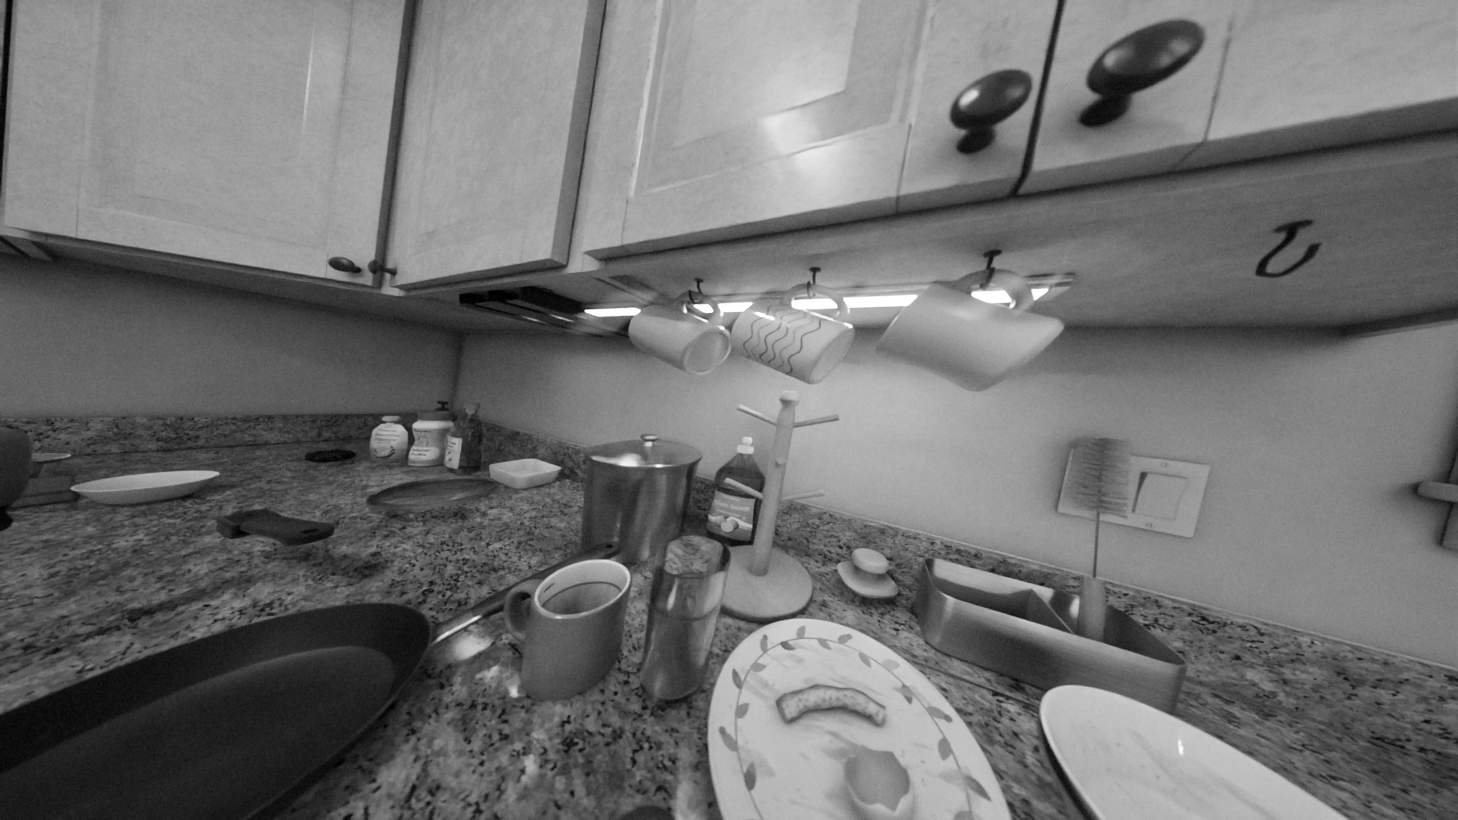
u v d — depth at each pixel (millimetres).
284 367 784
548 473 682
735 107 226
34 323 551
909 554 433
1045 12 148
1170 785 196
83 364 589
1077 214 162
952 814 187
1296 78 115
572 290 437
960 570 387
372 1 493
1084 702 222
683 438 641
